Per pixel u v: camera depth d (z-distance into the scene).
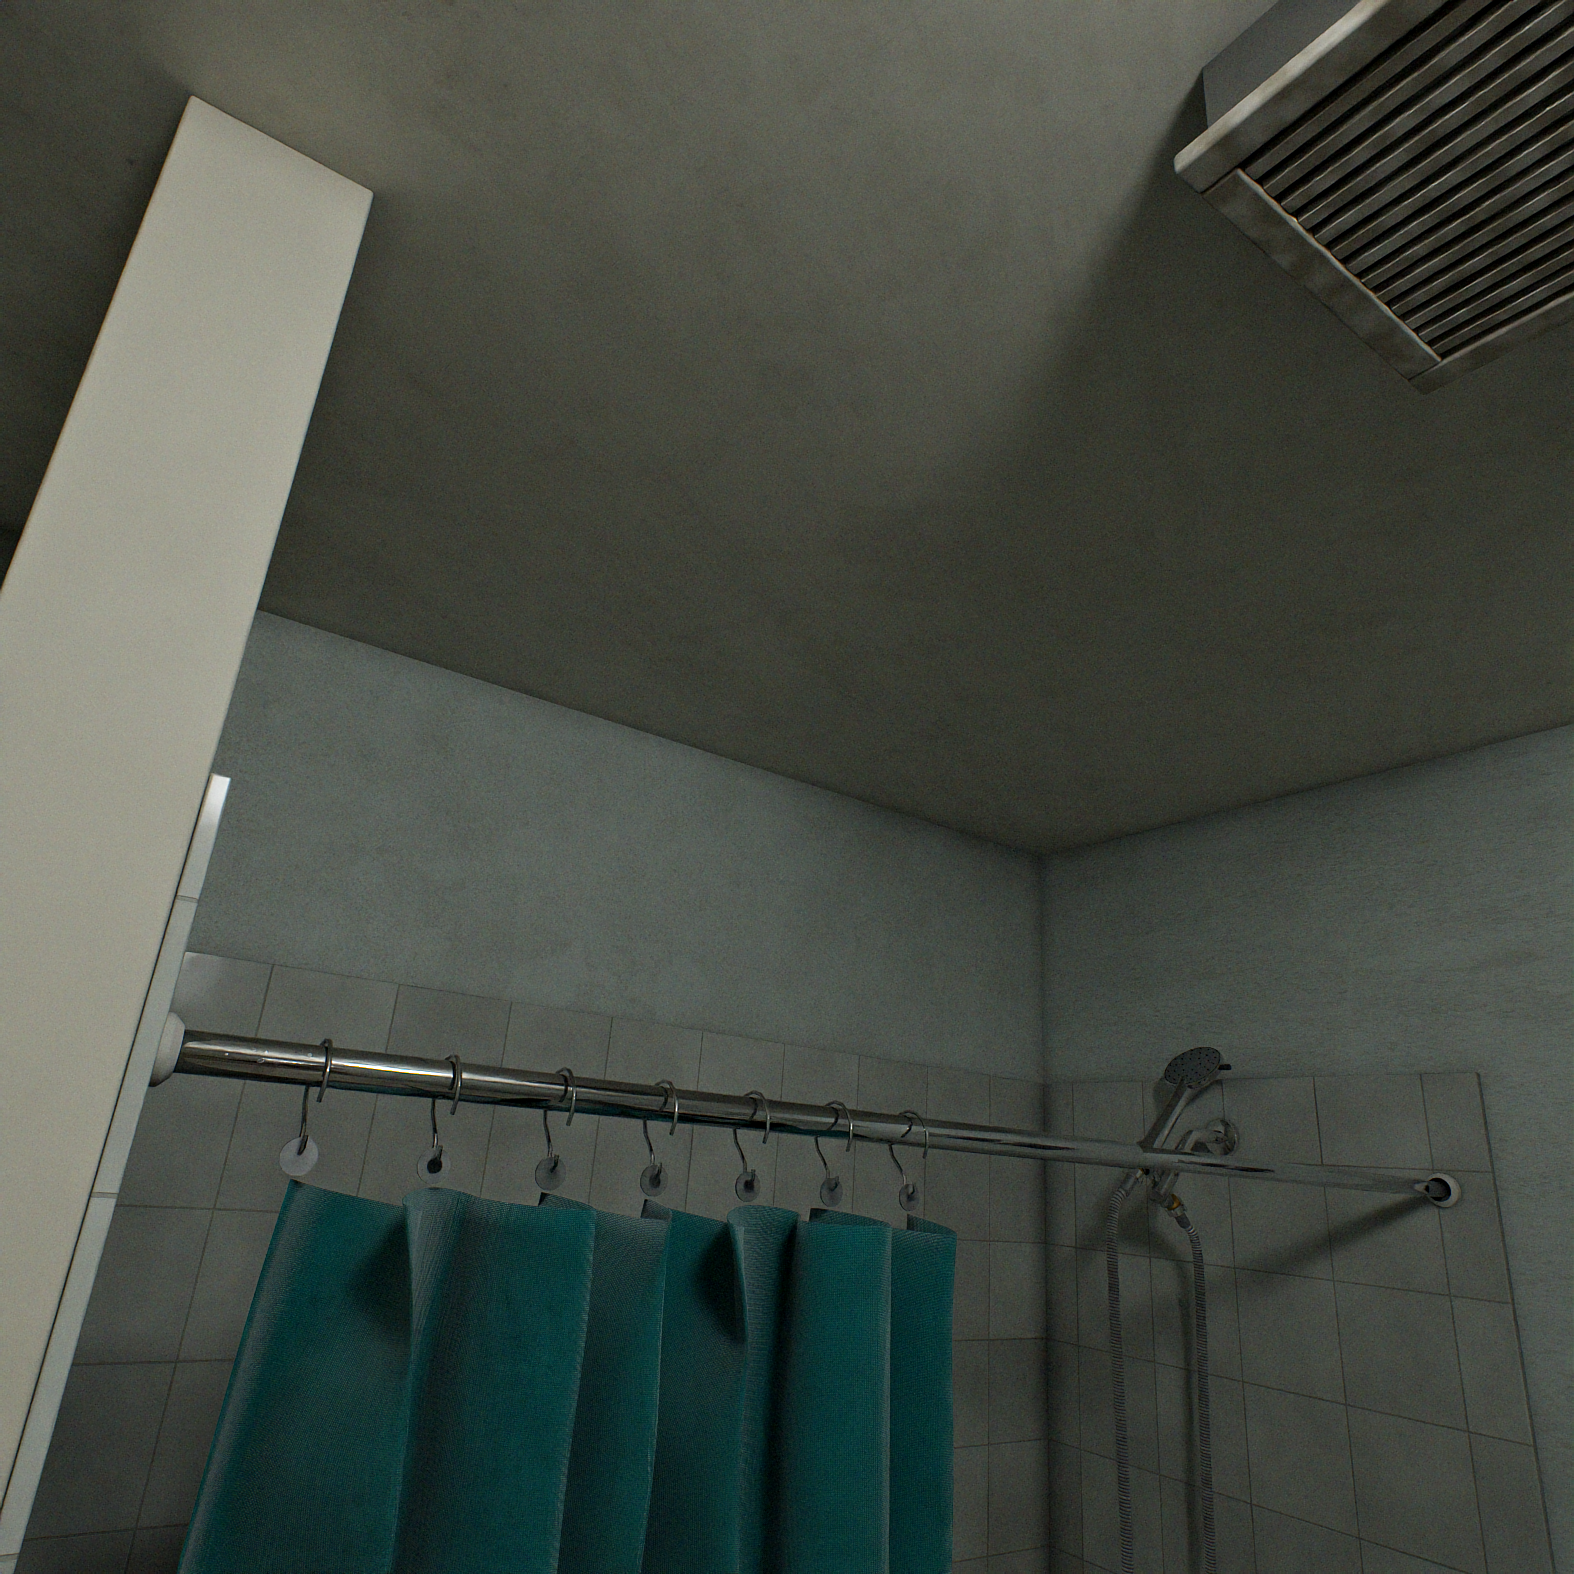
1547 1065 1.326
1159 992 1.822
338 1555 0.557
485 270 0.813
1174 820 1.871
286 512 1.151
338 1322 0.642
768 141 0.693
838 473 1.016
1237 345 0.828
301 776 1.350
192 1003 1.208
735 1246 0.715
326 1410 0.598
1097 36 0.615
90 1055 0.531
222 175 0.689
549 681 1.514
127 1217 1.124
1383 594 1.144
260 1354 0.631
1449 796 1.508
